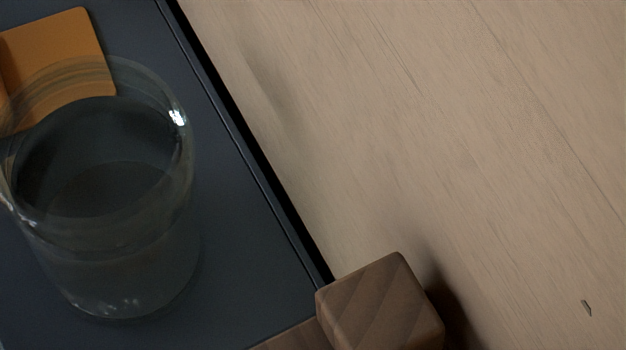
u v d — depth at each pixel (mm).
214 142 768
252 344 714
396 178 550
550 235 407
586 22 332
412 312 528
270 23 619
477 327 530
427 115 479
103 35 801
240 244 739
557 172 390
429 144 486
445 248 531
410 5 437
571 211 390
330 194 656
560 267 408
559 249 405
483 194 461
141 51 796
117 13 808
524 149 403
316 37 574
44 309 723
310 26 576
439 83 438
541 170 398
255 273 732
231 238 741
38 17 808
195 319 720
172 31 803
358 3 498
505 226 455
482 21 398
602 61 331
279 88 668
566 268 405
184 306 723
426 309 529
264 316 720
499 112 408
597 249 385
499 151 417
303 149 668
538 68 360
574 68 344
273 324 718
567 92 351
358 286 533
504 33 369
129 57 794
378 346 522
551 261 412
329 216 696
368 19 495
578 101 348
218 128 772
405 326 526
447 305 549
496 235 463
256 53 680
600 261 386
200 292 727
